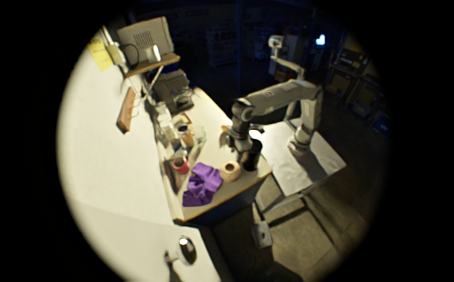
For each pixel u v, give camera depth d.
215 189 0.615
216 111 1.123
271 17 3.782
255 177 0.677
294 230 1.135
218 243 1.127
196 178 0.686
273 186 1.497
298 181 0.695
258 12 3.930
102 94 0.321
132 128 0.491
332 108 2.508
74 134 0.175
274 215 1.270
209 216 0.763
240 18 1.788
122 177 0.293
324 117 2.304
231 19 5.582
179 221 0.533
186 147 0.863
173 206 0.509
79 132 0.190
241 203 0.982
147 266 0.072
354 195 1.247
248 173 0.697
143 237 0.090
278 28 6.641
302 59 3.405
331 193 1.328
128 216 0.087
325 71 4.303
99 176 0.210
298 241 1.056
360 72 1.956
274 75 3.671
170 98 1.031
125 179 0.303
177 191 0.654
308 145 0.747
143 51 0.724
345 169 1.508
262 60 4.993
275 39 0.672
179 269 0.108
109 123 0.322
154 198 0.424
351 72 1.896
